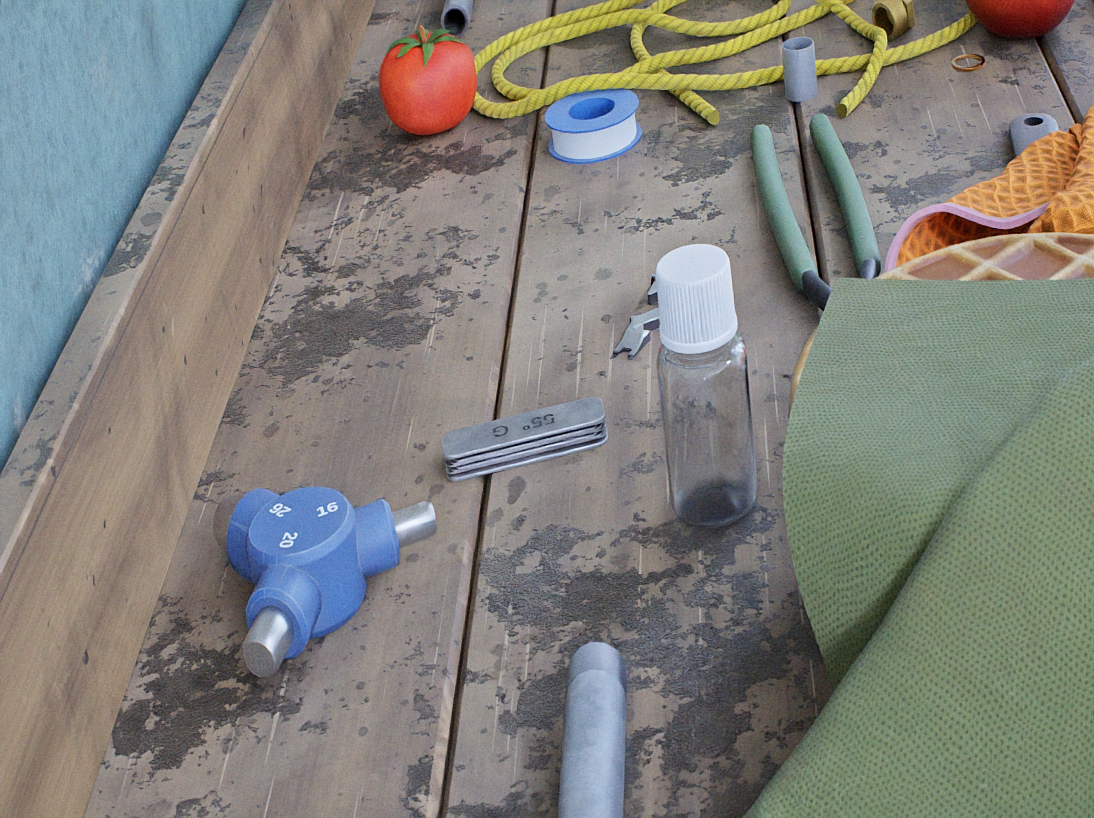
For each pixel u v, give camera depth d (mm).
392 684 646
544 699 625
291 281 925
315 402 819
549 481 734
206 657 677
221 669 670
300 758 621
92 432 654
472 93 1039
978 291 626
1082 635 496
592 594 669
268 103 945
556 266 886
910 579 519
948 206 797
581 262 885
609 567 681
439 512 730
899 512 533
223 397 825
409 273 908
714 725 599
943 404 571
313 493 693
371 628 675
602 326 830
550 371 805
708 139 976
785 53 991
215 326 821
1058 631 498
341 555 670
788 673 614
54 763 590
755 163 919
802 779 523
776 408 749
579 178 964
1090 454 508
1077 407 515
